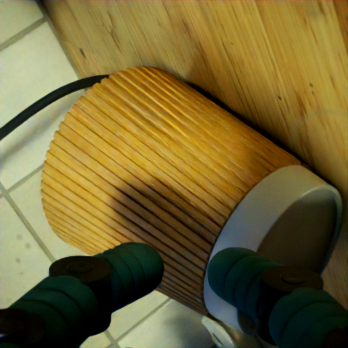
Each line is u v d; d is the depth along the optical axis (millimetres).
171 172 247
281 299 148
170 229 242
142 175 252
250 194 233
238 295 161
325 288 344
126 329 605
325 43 204
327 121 235
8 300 525
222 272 167
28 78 468
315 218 253
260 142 257
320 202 250
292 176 240
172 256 245
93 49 421
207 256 233
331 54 206
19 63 460
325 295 146
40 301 138
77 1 385
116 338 603
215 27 261
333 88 217
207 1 252
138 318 608
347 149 235
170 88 284
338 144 238
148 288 169
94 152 265
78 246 298
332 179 260
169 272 249
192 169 244
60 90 344
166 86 286
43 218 517
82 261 159
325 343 124
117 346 609
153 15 305
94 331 154
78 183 270
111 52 394
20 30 453
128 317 601
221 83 291
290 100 248
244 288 160
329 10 191
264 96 264
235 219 231
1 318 128
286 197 230
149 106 270
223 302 236
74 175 270
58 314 135
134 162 256
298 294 146
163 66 337
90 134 268
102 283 152
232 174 240
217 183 239
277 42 229
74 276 151
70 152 273
